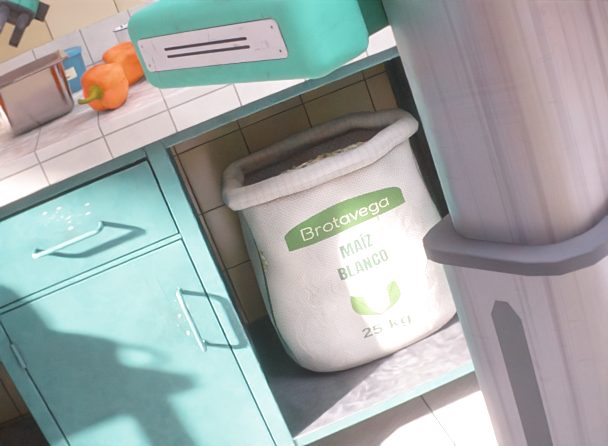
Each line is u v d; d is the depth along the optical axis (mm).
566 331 809
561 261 775
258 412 1652
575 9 761
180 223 1506
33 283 1479
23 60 1855
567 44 755
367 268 1742
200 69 863
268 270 1767
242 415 1646
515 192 797
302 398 1806
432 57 785
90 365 1545
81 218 1463
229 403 1631
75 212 1458
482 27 731
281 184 1664
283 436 1681
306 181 1657
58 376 1540
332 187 1695
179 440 1632
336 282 1741
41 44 1880
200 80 876
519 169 782
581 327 804
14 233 1445
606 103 804
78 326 1520
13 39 1478
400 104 2064
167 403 1601
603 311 798
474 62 754
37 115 1546
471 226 860
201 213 2084
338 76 1488
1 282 1465
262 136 2058
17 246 1452
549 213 792
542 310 811
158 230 1500
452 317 1893
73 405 1563
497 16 723
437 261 878
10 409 2124
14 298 1479
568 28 755
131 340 1548
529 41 731
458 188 846
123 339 1545
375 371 1807
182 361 1583
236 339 1595
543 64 741
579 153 779
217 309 1569
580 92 773
